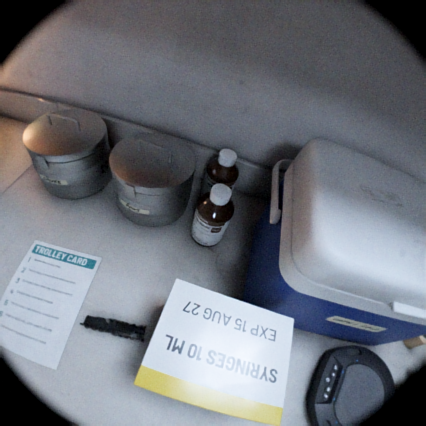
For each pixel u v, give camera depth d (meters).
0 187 0.475
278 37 0.358
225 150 0.480
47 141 0.412
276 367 0.256
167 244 0.489
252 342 0.268
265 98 0.446
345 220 0.263
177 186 0.423
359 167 0.345
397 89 0.363
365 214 0.278
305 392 0.367
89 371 0.323
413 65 0.322
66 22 0.395
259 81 0.423
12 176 0.501
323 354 0.415
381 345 0.446
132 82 0.481
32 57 0.468
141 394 0.321
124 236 0.478
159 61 0.434
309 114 0.448
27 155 0.549
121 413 0.298
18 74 0.511
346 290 0.258
